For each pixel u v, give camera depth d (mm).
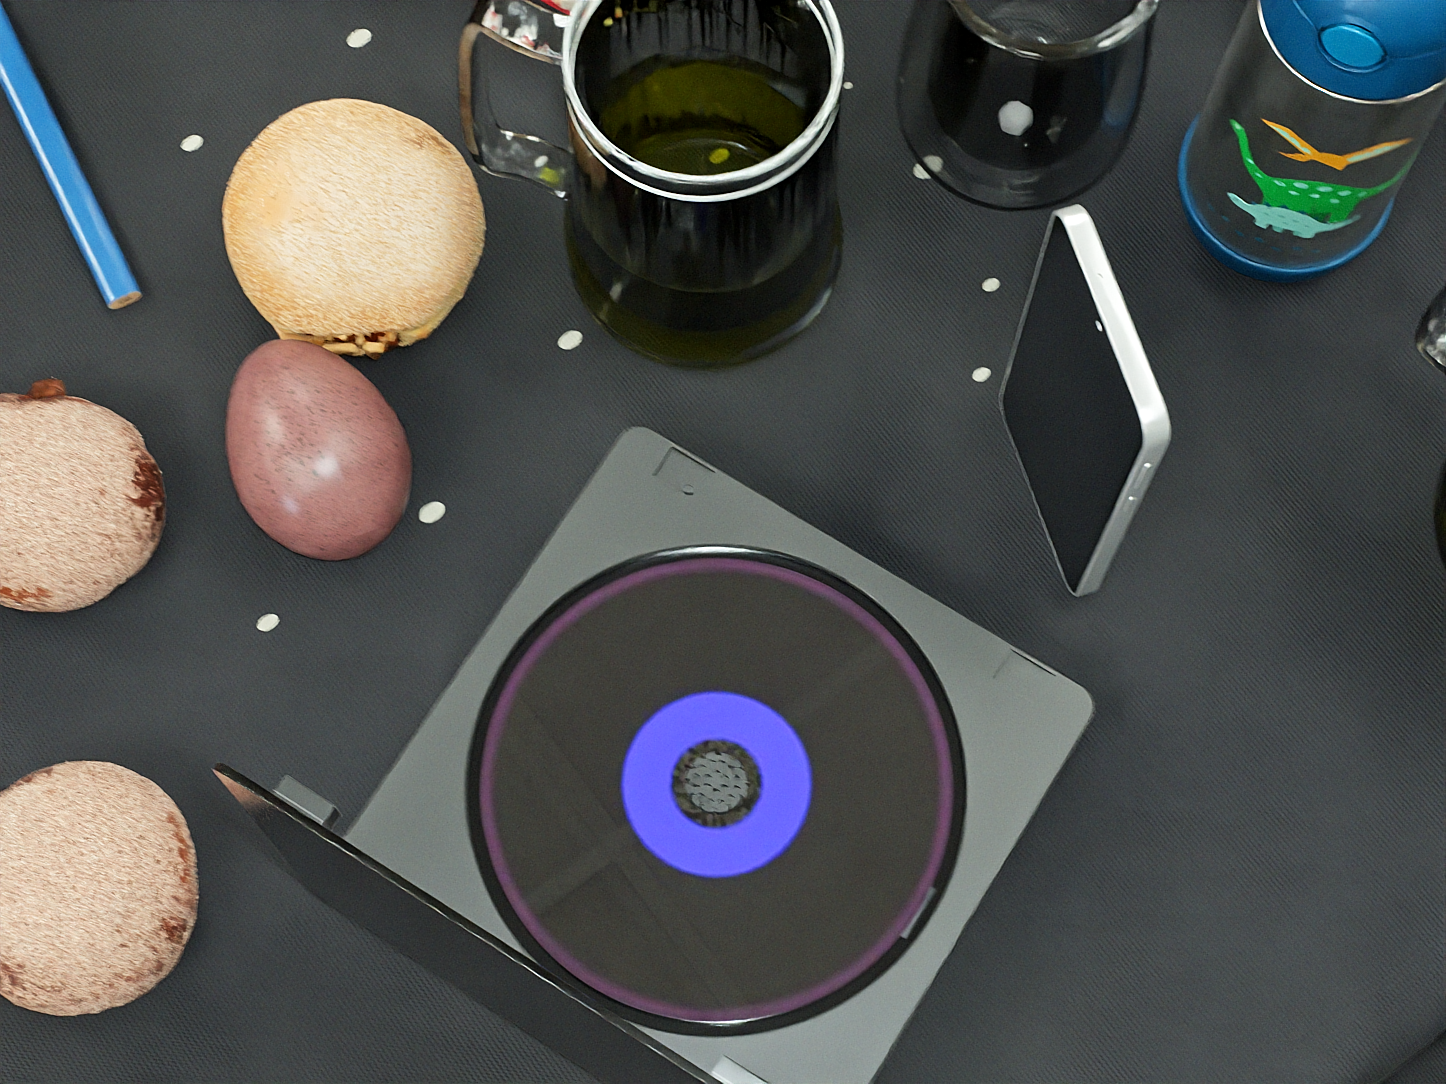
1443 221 936
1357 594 893
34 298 925
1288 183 855
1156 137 946
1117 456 776
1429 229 935
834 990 823
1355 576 895
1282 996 848
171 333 921
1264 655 886
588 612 861
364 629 888
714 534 869
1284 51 797
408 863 835
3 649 885
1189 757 875
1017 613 891
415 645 886
